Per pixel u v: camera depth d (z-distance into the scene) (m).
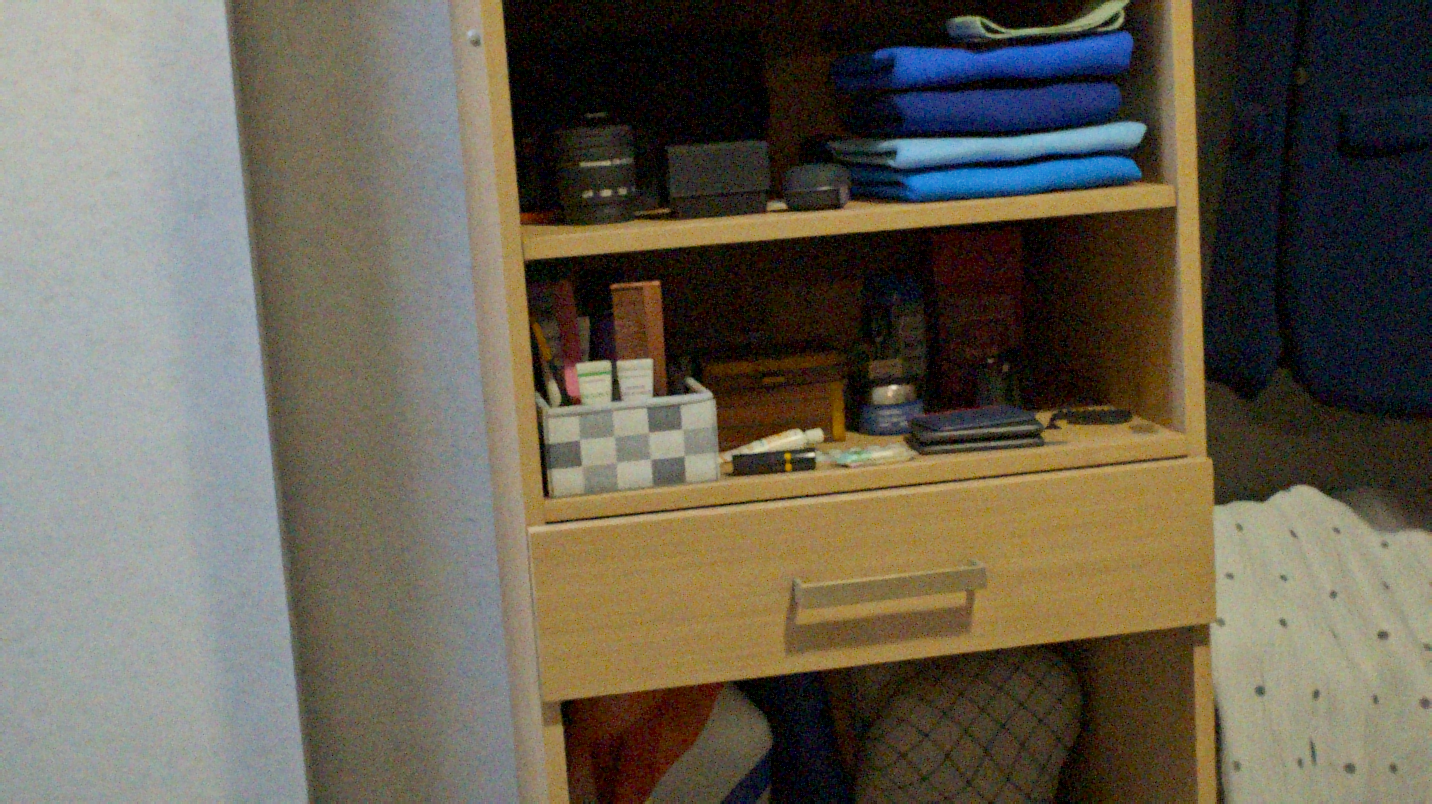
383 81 2.376
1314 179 2.062
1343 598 2.034
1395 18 1.947
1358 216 2.003
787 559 1.762
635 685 1.755
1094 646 2.133
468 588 2.480
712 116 2.091
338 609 2.456
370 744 2.487
